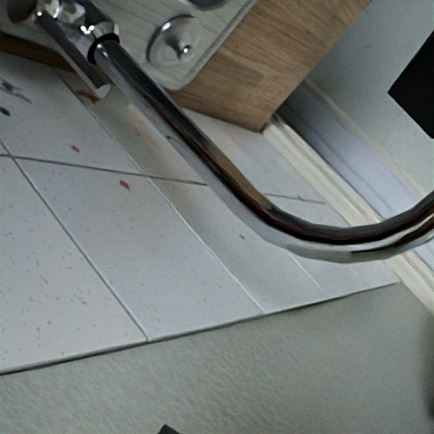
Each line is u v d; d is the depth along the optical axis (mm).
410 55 2056
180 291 439
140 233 465
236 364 434
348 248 408
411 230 390
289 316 560
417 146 2044
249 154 864
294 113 2120
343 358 569
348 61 2152
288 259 643
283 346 505
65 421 286
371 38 2116
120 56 494
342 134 2046
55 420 282
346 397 510
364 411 512
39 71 575
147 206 510
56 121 516
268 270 582
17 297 316
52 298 336
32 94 524
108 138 565
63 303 339
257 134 998
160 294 417
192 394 372
